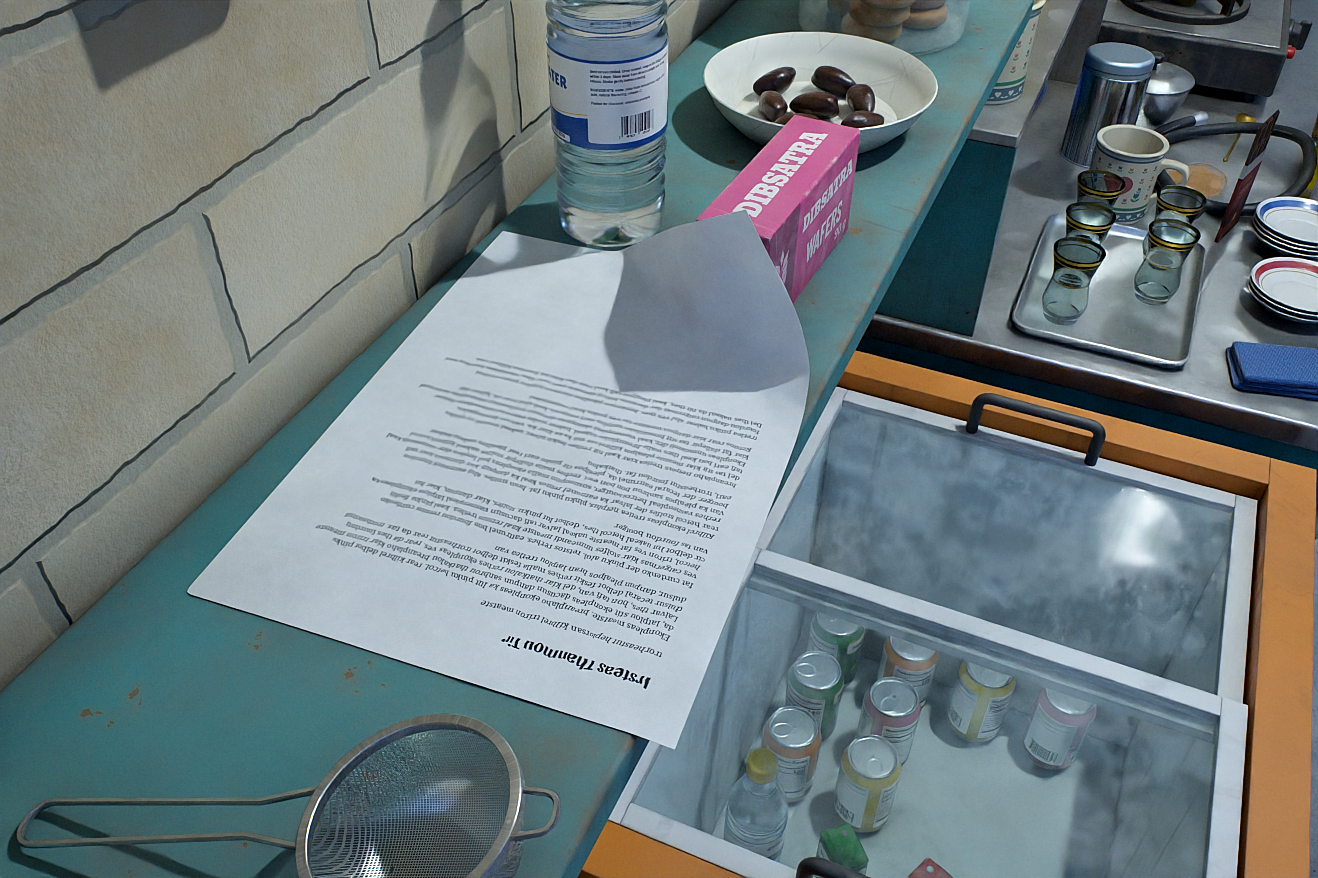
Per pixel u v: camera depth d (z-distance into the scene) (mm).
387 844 376
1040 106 1655
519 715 414
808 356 576
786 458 517
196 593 456
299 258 520
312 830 350
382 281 587
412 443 525
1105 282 1305
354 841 376
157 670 428
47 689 422
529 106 679
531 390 553
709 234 549
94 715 413
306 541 478
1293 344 1222
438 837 375
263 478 507
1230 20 1666
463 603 453
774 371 553
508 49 638
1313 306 1246
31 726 409
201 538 480
